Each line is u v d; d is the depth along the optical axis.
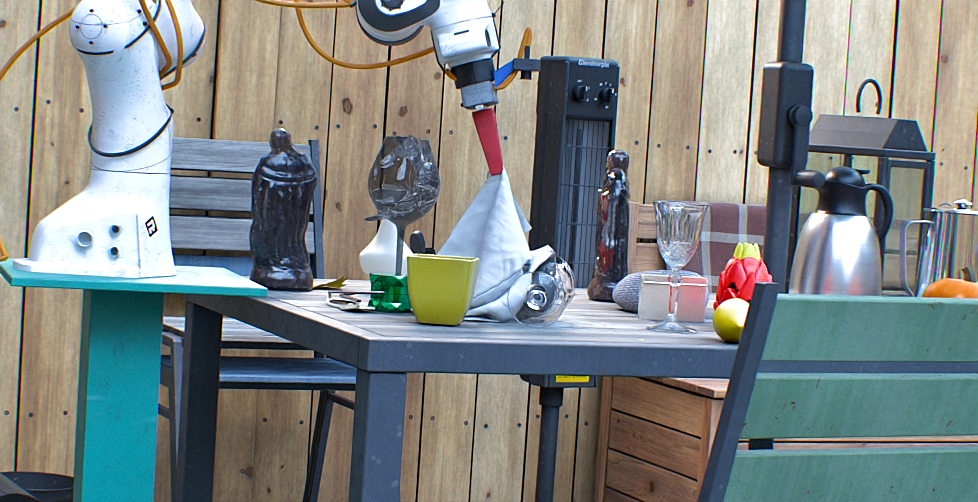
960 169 5.850
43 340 4.999
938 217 3.395
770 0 5.603
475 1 3.017
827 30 5.671
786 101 3.308
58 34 4.957
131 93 2.977
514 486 5.450
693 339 2.922
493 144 3.040
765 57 5.610
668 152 5.531
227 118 5.097
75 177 4.996
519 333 2.850
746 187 5.618
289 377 4.627
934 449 2.504
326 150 5.208
